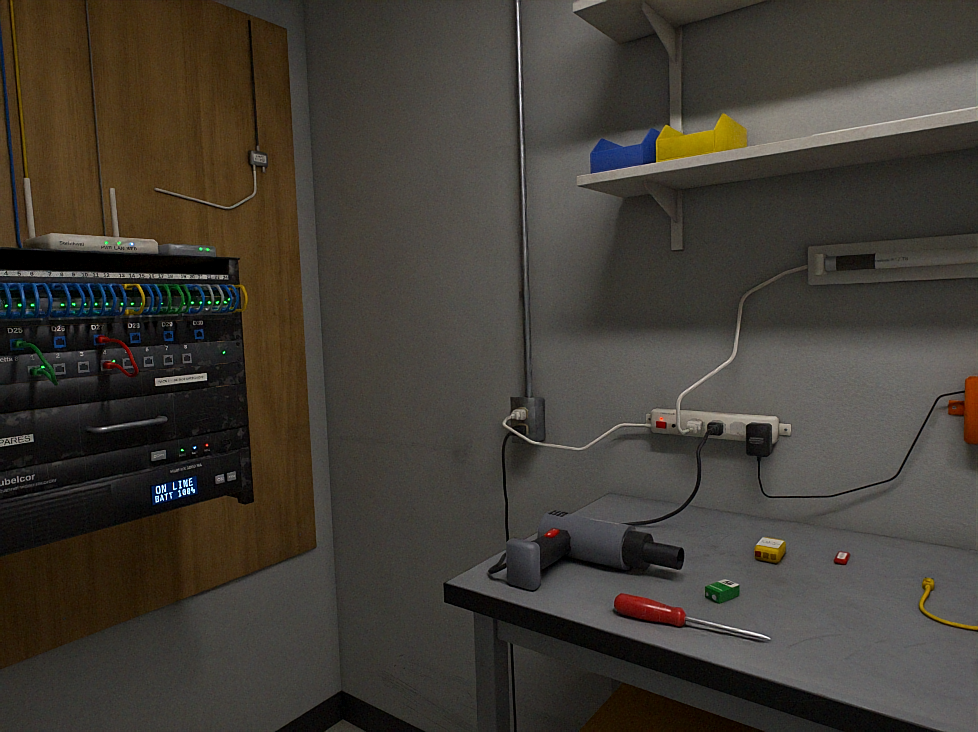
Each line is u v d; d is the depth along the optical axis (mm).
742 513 1320
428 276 1778
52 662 1486
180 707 1729
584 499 1541
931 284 1097
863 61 1128
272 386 1911
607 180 1207
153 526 1643
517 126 1530
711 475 1352
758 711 794
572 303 1515
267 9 1892
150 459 1187
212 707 1802
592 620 895
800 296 1220
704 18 1265
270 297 1899
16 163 1393
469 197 1670
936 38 1064
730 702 814
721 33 1265
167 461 1213
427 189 1753
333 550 2131
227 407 1304
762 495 1294
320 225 2031
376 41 1819
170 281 1210
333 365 2051
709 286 1321
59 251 1063
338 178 1962
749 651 802
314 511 2043
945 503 1112
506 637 1023
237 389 1321
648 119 1367
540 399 1569
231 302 1234
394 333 1876
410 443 1875
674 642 830
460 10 1636
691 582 1005
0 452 1002
